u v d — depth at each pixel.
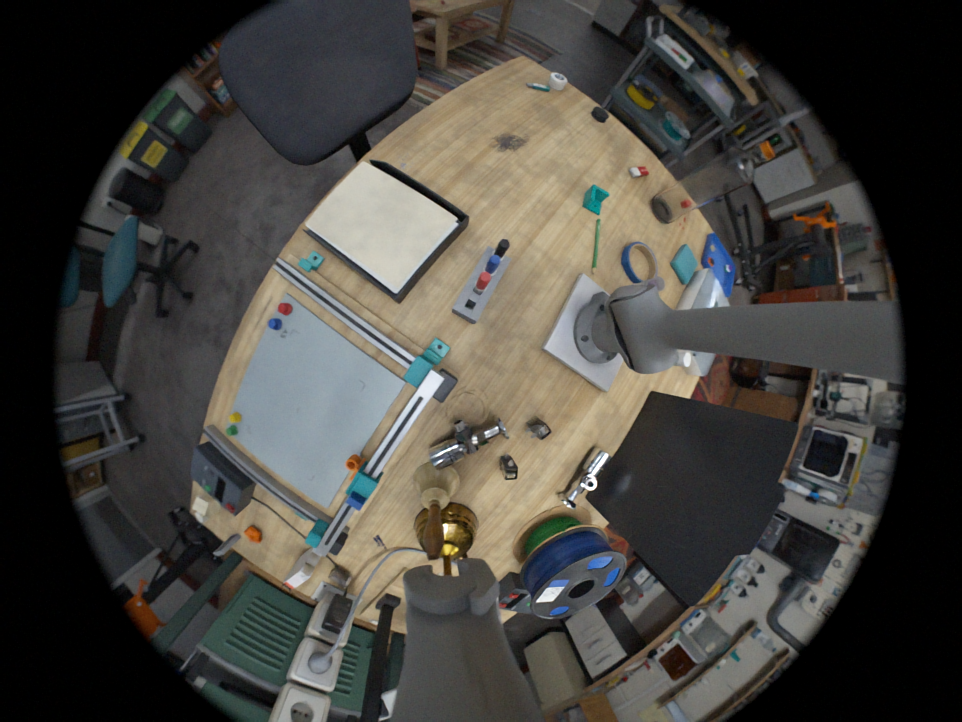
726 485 0.187
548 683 0.975
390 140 0.277
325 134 0.302
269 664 0.181
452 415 0.346
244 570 0.352
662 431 0.327
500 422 0.317
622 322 0.247
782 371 1.282
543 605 0.272
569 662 1.099
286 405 0.286
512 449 0.368
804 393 1.032
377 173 0.271
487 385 0.350
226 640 0.161
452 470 0.349
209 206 0.725
